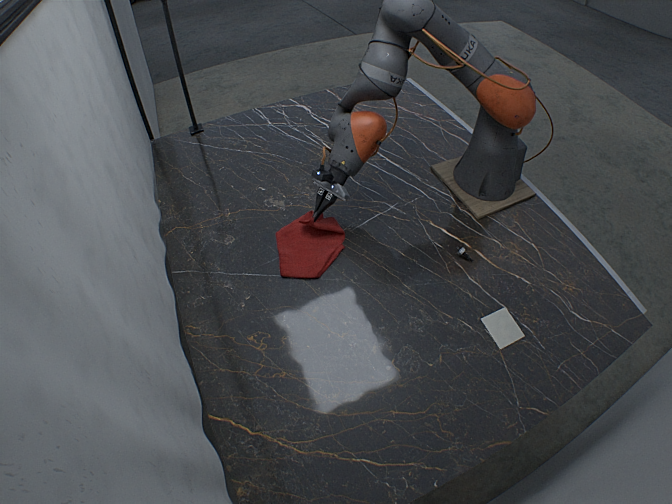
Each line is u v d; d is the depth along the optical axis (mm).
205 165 1509
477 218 1290
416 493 757
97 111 827
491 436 833
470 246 1218
